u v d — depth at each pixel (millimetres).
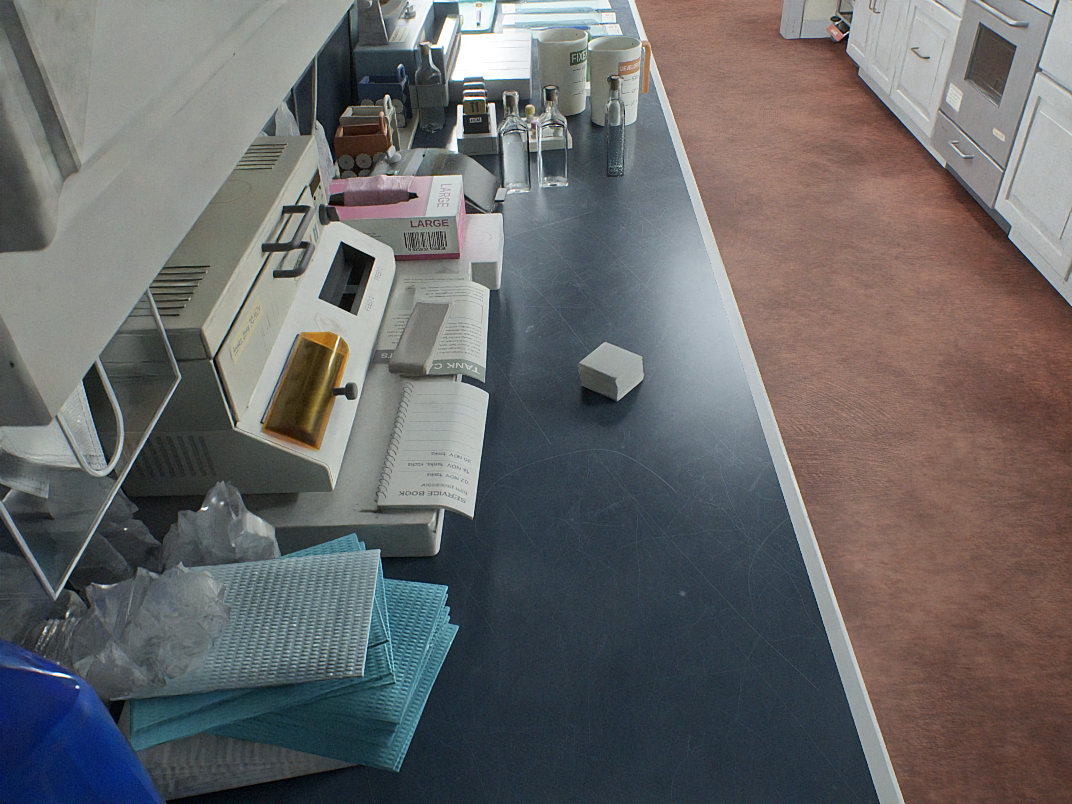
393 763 546
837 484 2036
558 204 1313
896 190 3305
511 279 1136
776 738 609
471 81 1534
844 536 1905
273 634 588
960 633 1694
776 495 802
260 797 587
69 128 176
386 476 771
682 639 678
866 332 2541
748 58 4680
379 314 962
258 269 771
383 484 763
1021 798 1432
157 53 215
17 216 173
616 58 1485
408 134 1555
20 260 192
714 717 624
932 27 3348
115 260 233
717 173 3482
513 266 1164
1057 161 2529
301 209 843
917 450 2123
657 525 776
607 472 834
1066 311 2598
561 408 915
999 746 1505
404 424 829
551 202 1320
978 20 2976
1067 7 2461
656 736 613
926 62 3401
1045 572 1808
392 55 1591
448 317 976
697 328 1030
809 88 4263
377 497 756
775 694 637
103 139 189
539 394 936
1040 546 1865
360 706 567
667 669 657
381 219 1063
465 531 778
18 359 191
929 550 1866
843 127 3838
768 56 4698
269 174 878
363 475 780
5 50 162
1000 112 2845
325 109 1476
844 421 2219
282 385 779
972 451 2114
